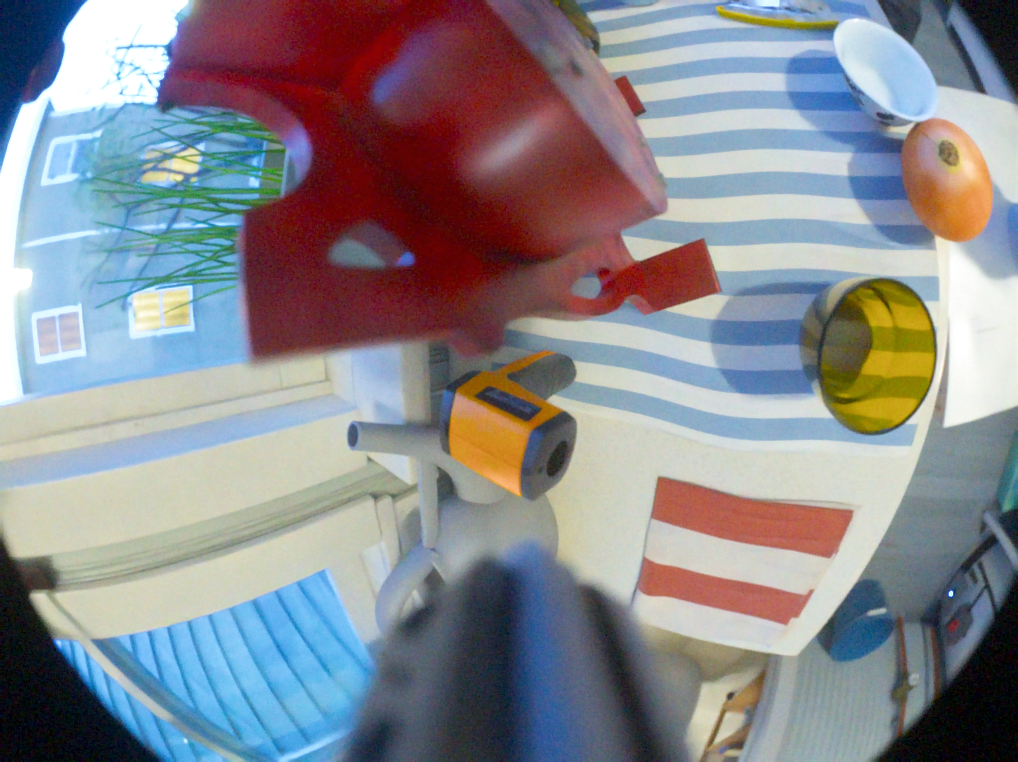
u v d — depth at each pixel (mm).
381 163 77
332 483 283
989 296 99
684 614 238
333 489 284
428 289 82
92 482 84
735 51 167
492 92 59
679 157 218
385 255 82
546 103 59
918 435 119
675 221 229
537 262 123
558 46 73
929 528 422
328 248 63
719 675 934
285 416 259
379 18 50
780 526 189
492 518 274
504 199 83
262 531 219
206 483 172
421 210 86
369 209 73
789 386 190
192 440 181
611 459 283
